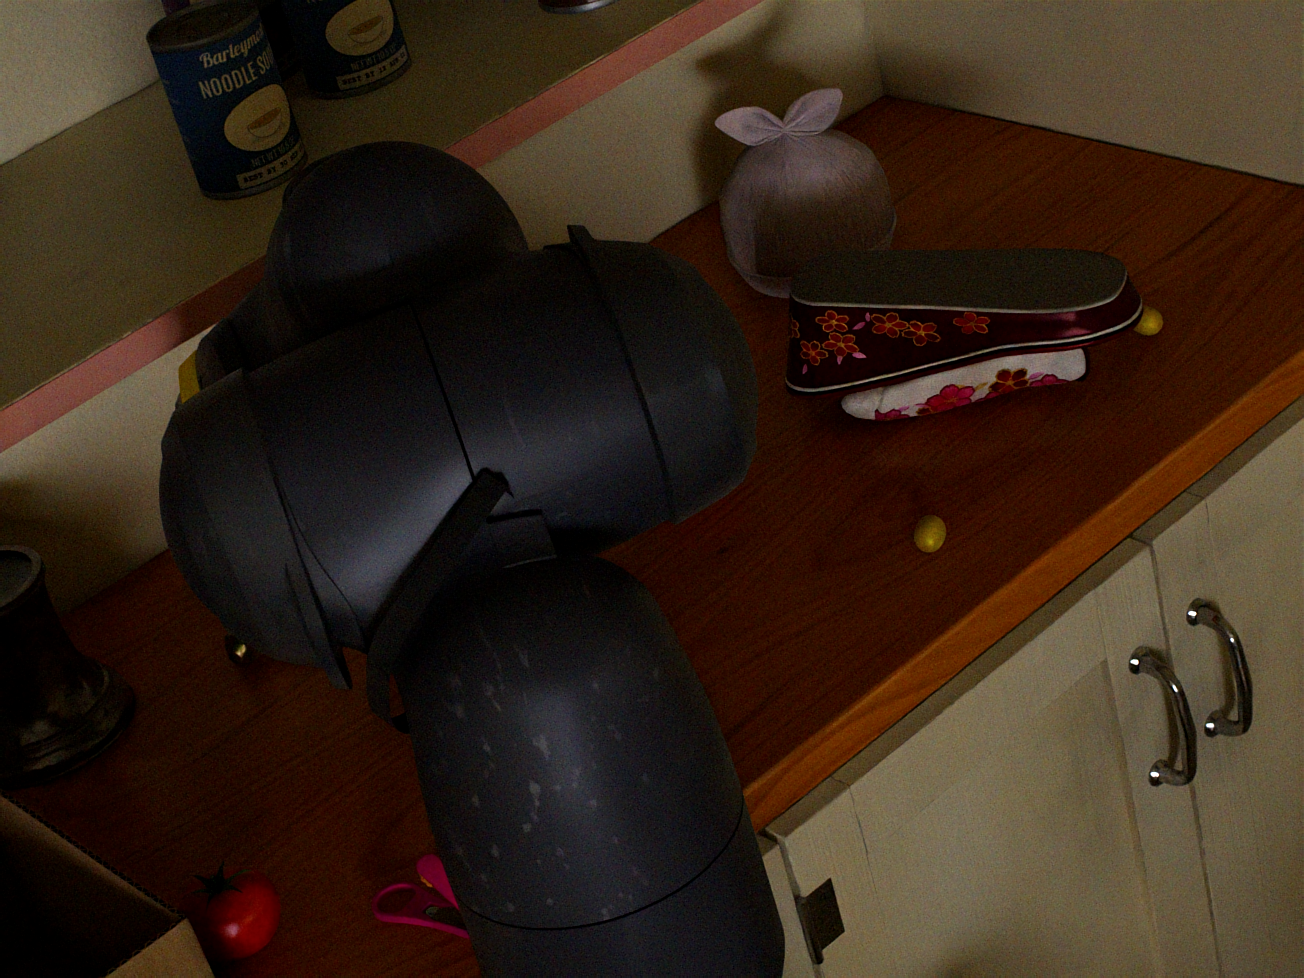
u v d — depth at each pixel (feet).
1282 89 6.228
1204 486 5.771
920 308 5.654
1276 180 6.400
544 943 3.050
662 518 3.196
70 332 4.855
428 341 3.090
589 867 2.987
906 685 5.138
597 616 2.960
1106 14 6.538
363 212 3.297
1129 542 5.666
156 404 6.081
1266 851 6.325
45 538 5.980
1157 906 6.031
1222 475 5.789
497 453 3.048
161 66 5.073
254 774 5.341
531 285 3.144
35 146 5.707
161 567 6.119
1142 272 6.166
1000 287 5.677
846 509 5.632
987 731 5.449
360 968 4.758
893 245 6.571
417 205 3.303
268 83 5.114
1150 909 6.028
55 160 5.599
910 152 6.983
